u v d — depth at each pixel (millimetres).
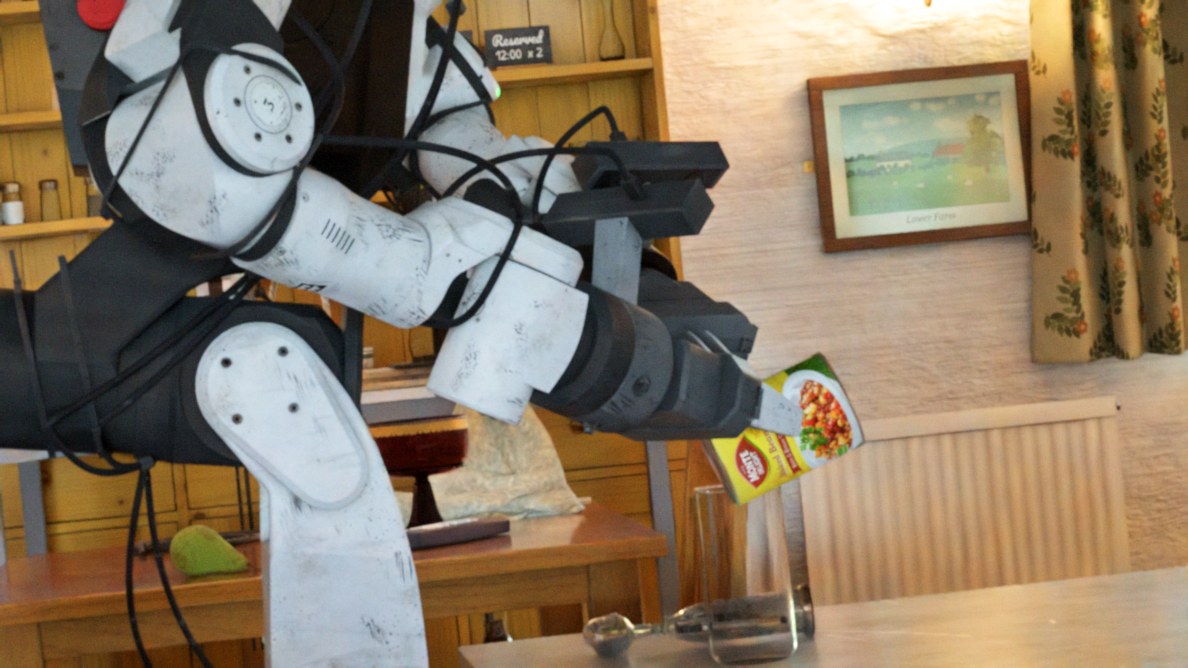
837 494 6187
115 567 3819
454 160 2528
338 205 1865
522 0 6174
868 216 6259
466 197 2404
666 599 5644
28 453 4696
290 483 2118
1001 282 6305
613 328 2012
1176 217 6288
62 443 2133
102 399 2129
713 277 6235
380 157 2134
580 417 2043
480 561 3474
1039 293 6272
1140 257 6290
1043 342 6274
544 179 2326
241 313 2141
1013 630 2520
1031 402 6309
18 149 6063
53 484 5638
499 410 1968
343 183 2122
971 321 6295
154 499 5659
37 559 4109
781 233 6250
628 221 2079
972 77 6283
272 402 2114
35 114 5850
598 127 6191
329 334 2170
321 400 2120
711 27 6236
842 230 6253
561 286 1977
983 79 6285
